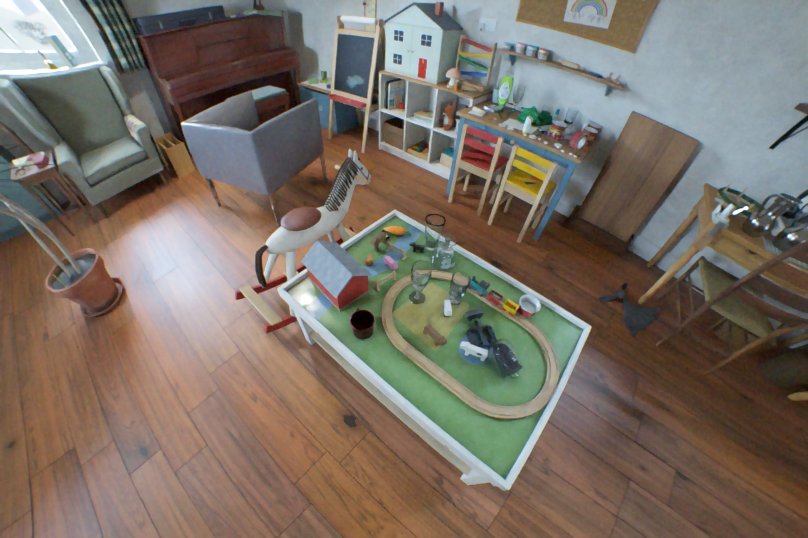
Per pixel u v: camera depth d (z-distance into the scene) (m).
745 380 1.415
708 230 1.255
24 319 1.431
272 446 1.176
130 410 1.190
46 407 1.128
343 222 2.144
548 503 1.067
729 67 1.156
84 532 0.857
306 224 1.324
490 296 1.153
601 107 1.726
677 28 1.202
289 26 3.076
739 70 1.140
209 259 1.851
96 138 2.094
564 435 1.254
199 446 1.138
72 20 1.782
